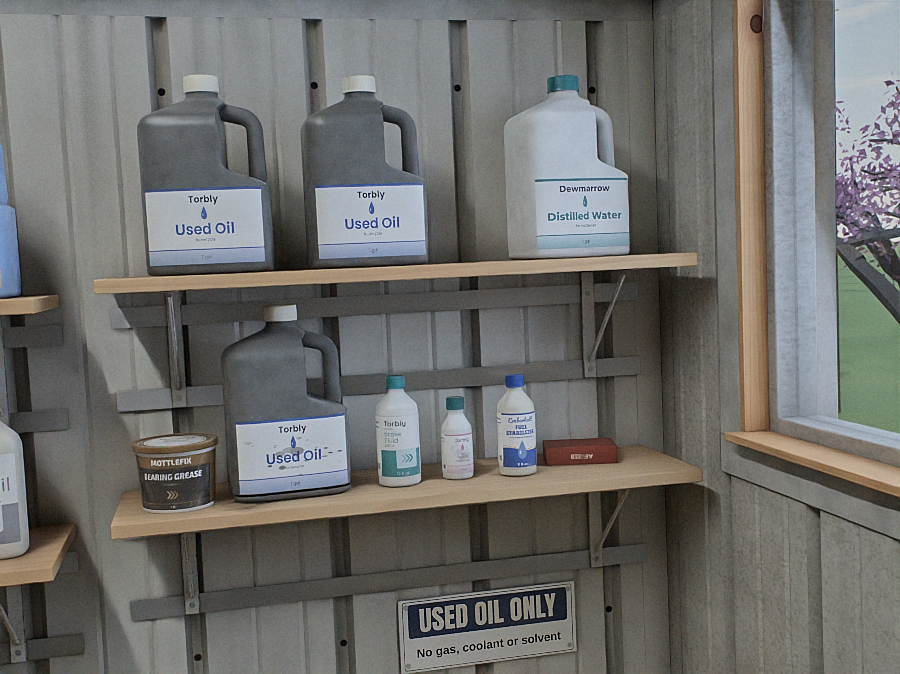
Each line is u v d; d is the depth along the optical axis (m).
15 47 1.500
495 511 1.710
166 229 1.389
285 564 1.638
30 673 1.570
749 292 1.474
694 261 1.518
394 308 1.644
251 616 1.632
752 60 1.450
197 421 1.592
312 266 1.466
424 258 1.477
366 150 1.440
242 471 1.438
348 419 1.644
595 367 1.723
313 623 1.654
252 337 1.463
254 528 1.624
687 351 1.660
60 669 1.573
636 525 1.768
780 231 1.456
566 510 1.738
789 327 1.469
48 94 1.514
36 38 1.505
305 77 1.597
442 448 1.547
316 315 1.617
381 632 1.680
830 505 1.293
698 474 1.542
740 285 1.475
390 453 1.500
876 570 1.221
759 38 1.450
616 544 1.769
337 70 1.603
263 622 1.636
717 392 1.571
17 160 1.510
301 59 1.590
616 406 1.745
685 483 1.702
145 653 1.599
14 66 1.501
